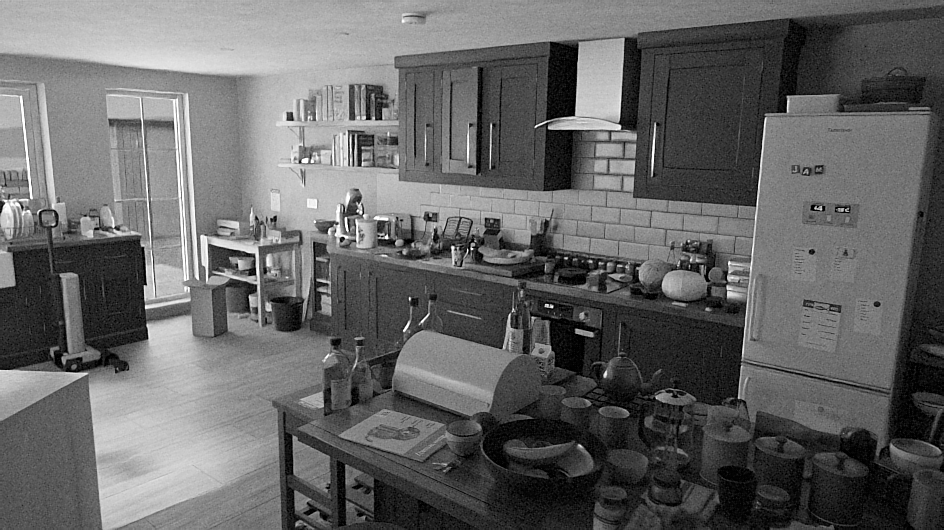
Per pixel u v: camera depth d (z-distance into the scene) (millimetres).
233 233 6313
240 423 3912
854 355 2709
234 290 6350
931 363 2670
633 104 3827
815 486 1384
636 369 1967
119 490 3144
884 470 1455
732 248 3642
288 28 3554
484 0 2768
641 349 3420
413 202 5169
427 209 5070
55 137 5309
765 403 2962
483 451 1479
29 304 4794
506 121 4099
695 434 1805
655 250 3929
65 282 4652
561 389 1905
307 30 3606
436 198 4996
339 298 4938
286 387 4497
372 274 4664
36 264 4797
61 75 5287
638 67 3817
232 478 3276
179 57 4920
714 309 3213
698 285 3313
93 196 5591
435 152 4510
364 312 4776
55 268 4654
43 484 2072
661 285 3585
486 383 1840
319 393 2172
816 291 2769
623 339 3469
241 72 5931
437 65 4389
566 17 3101
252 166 6513
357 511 2455
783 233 2822
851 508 1344
